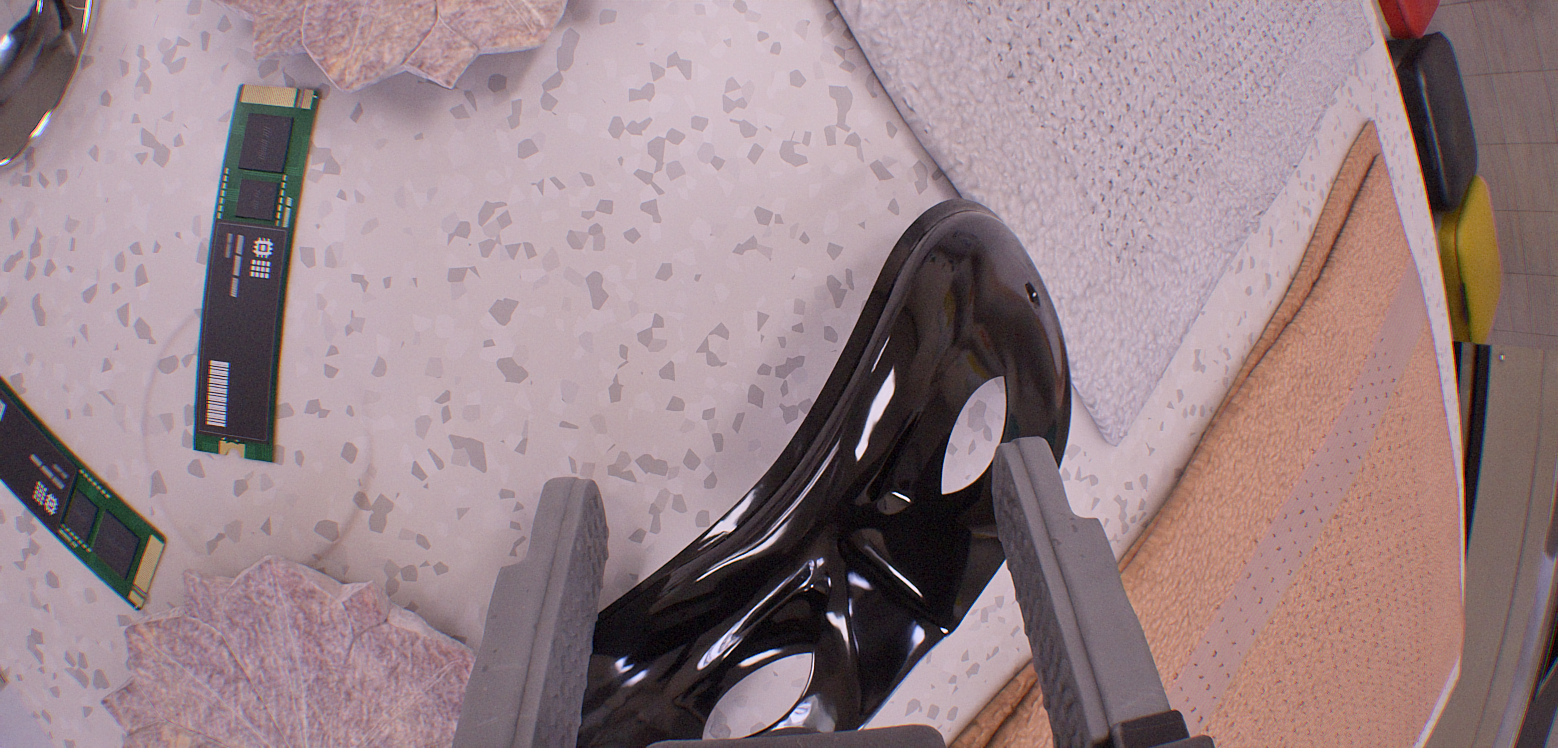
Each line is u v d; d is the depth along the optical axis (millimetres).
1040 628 137
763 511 161
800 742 77
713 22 194
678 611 157
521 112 178
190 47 142
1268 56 279
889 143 216
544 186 182
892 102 215
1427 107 1020
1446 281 1177
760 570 157
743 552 158
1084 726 113
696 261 198
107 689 141
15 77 118
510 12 161
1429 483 368
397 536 174
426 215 171
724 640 160
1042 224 231
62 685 134
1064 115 235
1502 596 666
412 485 175
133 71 136
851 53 209
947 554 172
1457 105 1056
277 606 149
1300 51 289
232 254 151
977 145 220
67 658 135
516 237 180
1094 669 119
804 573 162
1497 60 1049
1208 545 270
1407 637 385
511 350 182
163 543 148
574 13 180
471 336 178
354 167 163
